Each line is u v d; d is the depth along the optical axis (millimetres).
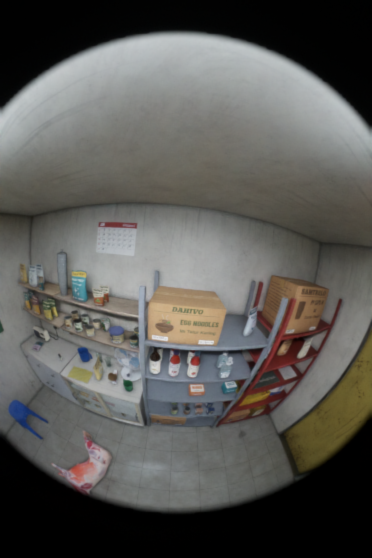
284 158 231
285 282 793
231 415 967
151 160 396
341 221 369
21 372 632
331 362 553
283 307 647
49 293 892
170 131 240
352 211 229
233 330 882
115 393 824
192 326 693
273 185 411
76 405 934
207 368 881
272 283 958
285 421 651
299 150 167
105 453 379
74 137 191
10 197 352
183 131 237
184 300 749
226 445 668
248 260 1051
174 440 800
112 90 77
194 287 1100
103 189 661
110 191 705
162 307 679
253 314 804
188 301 740
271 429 712
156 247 1048
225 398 845
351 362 315
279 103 66
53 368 795
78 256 1070
